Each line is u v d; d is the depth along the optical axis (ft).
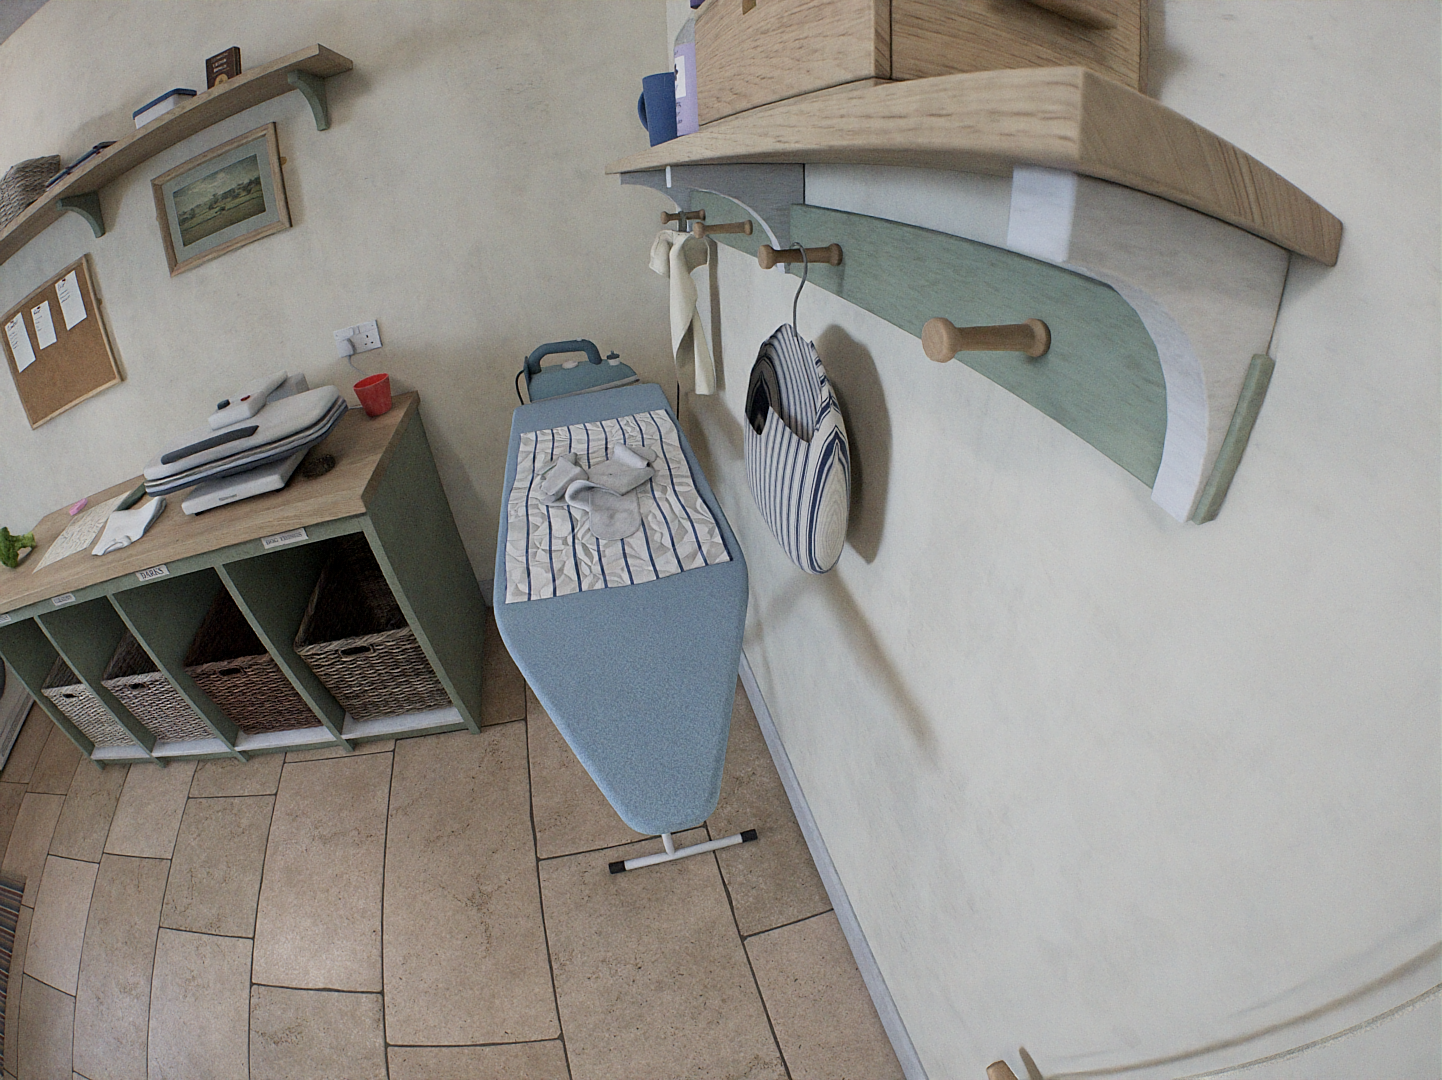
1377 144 0.276
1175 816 0.906
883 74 0.548
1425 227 0.258
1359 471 0.485
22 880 2.050
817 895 3.813
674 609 2.412
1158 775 0.966
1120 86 0.262
